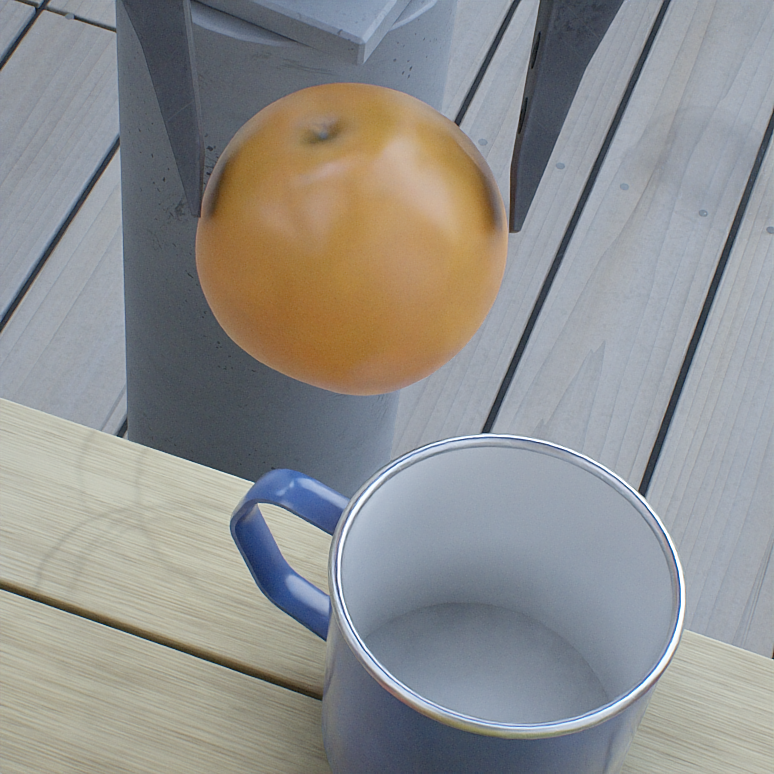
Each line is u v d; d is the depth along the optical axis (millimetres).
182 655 562
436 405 1559
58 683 554
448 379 1575
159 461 601
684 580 497
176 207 747
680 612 491
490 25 1826
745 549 1501
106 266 1617
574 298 1637
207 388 820
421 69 708
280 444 843
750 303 1649
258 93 687
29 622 564
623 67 1806
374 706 487
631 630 534
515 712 555
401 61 694
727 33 1844
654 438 1559
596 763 497
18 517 585
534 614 572
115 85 1740
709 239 1688
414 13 682
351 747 514
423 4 685
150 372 841
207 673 559
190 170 444
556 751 479
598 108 1772
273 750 547
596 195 1709
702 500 1525
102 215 1649
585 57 442
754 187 1731
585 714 471
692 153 1748
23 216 1641
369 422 864
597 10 440
